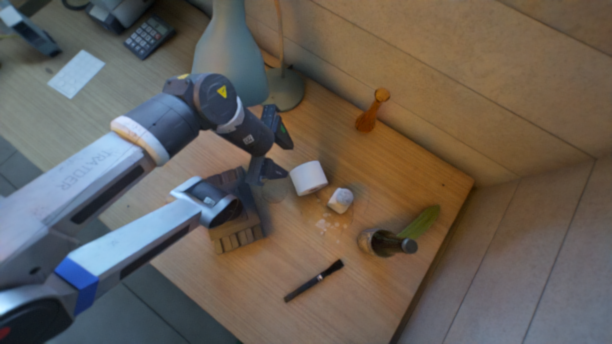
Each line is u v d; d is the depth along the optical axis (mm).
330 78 668
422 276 557
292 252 568
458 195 609
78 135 643
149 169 220
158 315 1209
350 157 633
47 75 692
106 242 260
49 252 164
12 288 153
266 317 532
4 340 146
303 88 673
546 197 447
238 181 565
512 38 337
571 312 304
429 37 407
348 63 576
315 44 591
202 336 1182
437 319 502
